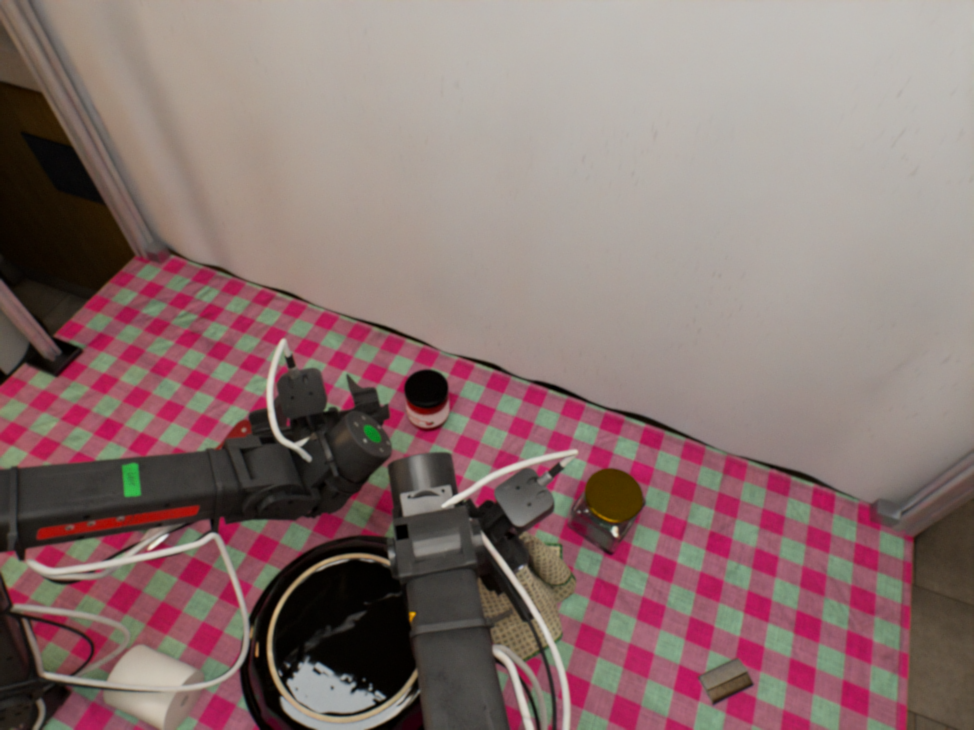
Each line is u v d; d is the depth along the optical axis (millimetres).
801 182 622
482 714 399
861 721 777
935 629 1527
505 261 872
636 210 721
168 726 727
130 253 1693
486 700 406
